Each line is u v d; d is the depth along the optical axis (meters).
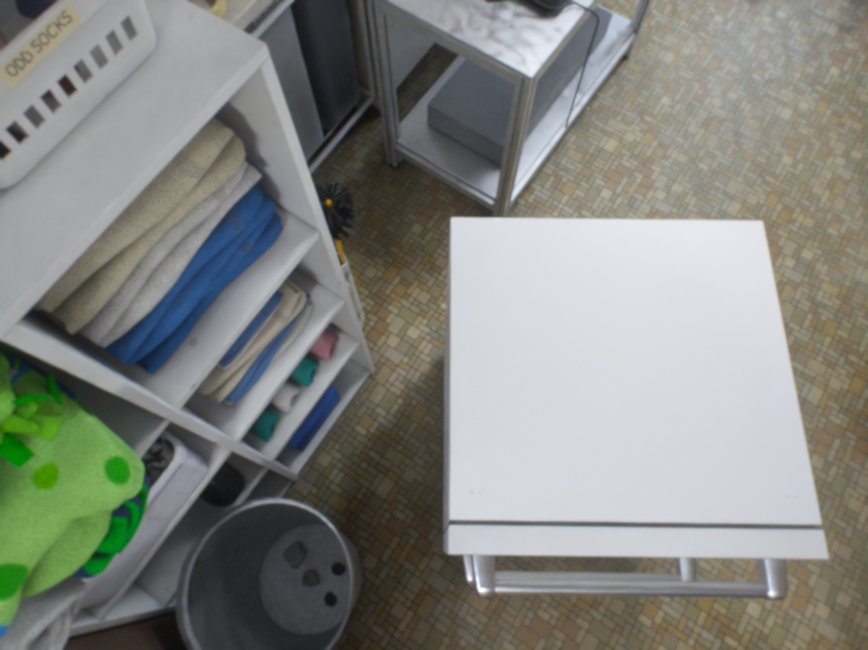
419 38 2.143
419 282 2.034
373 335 1.969
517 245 1.144
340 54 1.905
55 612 0.758
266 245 1.016
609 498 0.986
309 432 1.733
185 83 0.662
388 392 1.904
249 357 1.167
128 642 1.190
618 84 2.318
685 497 0.987
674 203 2.139
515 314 1.096
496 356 1.069
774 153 2.211
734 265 1.130
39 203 0.610
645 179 2.172
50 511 0.673
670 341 1.078
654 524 0.982
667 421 1.029
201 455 1.225
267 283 1.017
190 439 1.236
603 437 1.020
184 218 0.814
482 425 1.027
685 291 1.111
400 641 1.664
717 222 1.161
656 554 0.959
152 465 1.180
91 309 0.737
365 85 2.198
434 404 1.891
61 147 0.633
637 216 2.121
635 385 1.051
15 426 0.643
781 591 0.985
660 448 1.014
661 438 1.019
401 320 1.987
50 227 0.601
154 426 0.934
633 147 2.219
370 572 1.724
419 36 2.135
